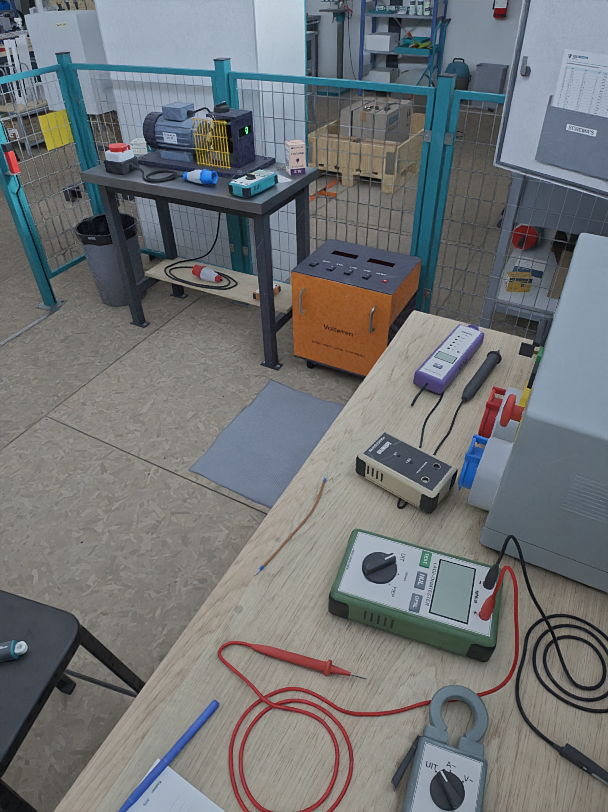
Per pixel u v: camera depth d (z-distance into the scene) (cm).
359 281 197.8
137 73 250.1
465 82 640.9
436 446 84.9
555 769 50.7
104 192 224.0
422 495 72.4
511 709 55.1
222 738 53.5
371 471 77.3
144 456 200.6
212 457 199.4
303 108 263.8
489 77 622.4
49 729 128.9
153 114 216.4
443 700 53.8
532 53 144.9
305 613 63.9
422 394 94.7
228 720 54.8
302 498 77.3
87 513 180.4
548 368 59.2
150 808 48.7
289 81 204.0
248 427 211.4
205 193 193.6
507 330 262.9
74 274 314.3
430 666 58.8
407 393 94.9
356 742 53.1
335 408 218.8
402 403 92.9
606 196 147.3
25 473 194.4
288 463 196.3
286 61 238.0
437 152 193.3
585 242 84.5
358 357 215.4
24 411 220.8
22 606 85.7
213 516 179.2
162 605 154.8
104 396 227.7
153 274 263.5
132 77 252.7
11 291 300.2
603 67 131.9
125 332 265.4
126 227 280.2
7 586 159.3
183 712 55.4
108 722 130.4
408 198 401.7
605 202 202.4
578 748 52.0
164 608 154.1
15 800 72.2
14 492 187.6
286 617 63.5
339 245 221.7
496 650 60.0
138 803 49.0
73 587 159.2
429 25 645.9
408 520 74.1
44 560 166.4
